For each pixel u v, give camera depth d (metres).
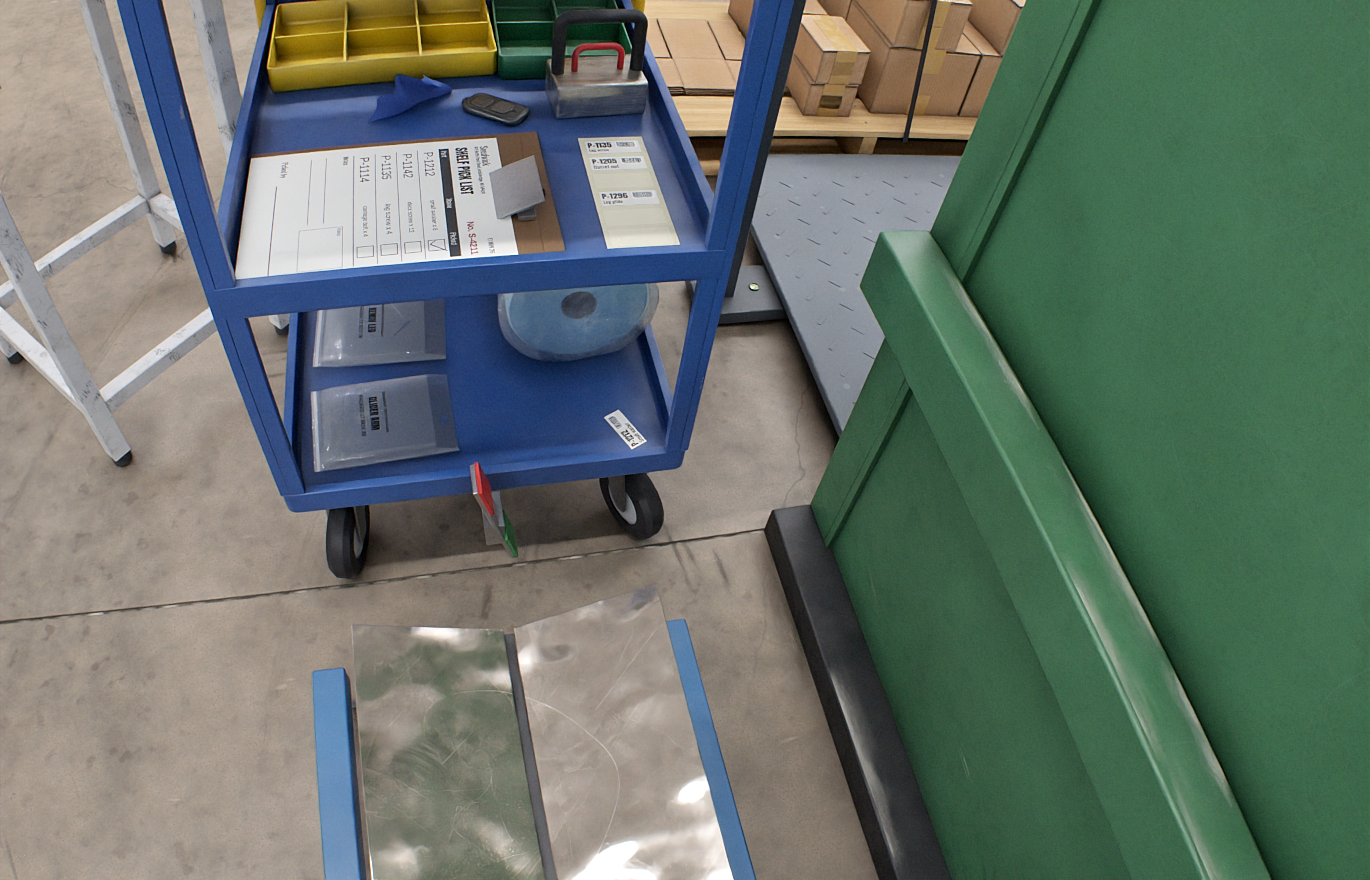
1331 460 0.474
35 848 0.870
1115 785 0.599
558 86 0.964
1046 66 0.675
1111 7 0.600
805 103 1.826
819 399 1.509
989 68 1.867
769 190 1.746
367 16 1.089
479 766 0.612
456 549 1.229
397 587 1.178
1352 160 0.432
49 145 1.646
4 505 1.134
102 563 1.114
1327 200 0.454
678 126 0.971
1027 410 0.750
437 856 0.555
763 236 1.651
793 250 1.637
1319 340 0.474
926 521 0.983
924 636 1.011
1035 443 0.728
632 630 0.675
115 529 1.149
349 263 0.800
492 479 1.054
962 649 0.930
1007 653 0.846
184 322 1.402
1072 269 0.696
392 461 1.066
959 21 1.749
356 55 1.027
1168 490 0.617
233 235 0.798
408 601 1.168
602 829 0.597
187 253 1.502
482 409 1.137
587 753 0.630
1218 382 0.559
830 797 1.090
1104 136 0.635
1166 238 0.589
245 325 0.764
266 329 1.420
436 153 0.920
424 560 1.210
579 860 0.588
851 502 1.157
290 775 0.996
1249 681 0.548
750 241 1.742
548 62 0.996
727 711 1.144
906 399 0.992
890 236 0.871
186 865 0.904
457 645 0.665
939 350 0.793
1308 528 0.495
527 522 1.274
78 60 1.859
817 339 1.501
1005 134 0.745
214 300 0.730
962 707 0.938
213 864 0.912
